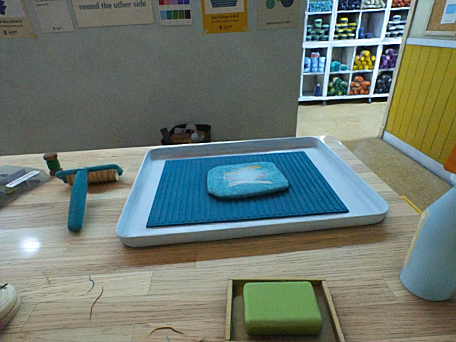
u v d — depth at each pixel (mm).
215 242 437
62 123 2077
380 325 305
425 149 2327
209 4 1751
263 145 738
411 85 2444
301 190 541
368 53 3789
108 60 1881
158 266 398
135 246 429
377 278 360
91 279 382
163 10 1754
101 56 1867
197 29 1818
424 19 2258
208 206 509
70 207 482
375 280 358
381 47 3774
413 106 2436
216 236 431
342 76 4190
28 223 503
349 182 566
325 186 552
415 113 2417
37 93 1962
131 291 362
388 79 3973
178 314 329
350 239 427
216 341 299
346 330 302
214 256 411
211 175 586
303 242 427
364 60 3881
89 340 306
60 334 314
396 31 3734
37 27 1765
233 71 1959
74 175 596
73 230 464
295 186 558
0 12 1716
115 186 608
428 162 2296
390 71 4133
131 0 1716
